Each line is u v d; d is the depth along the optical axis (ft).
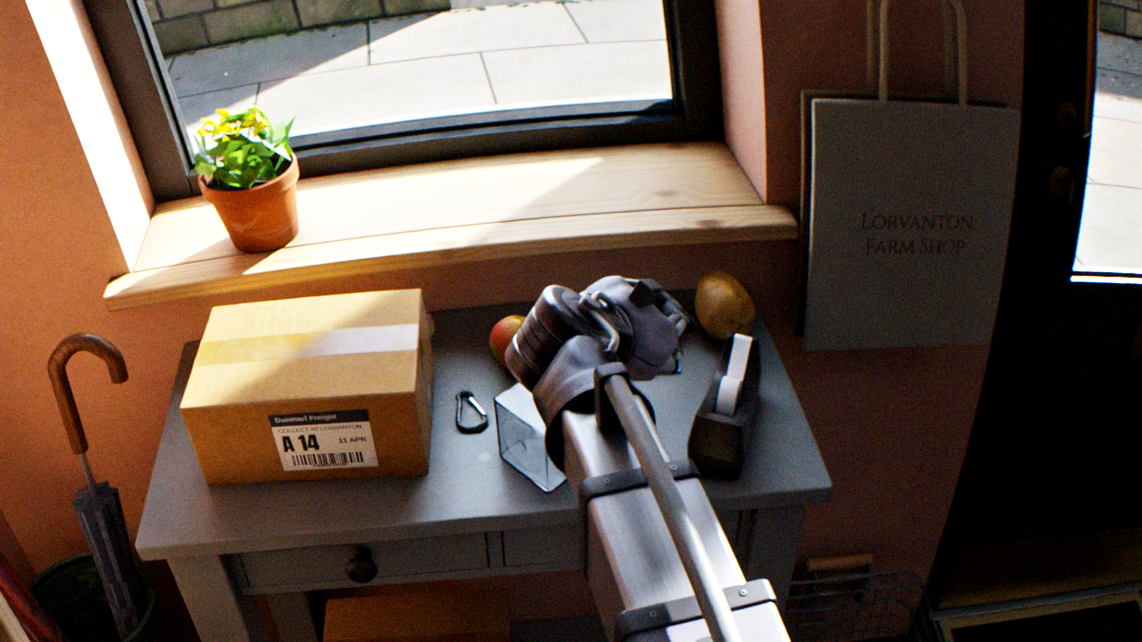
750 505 2.954
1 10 3.380
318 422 3.366
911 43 2.606
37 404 4.802
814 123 2.789
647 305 2.595
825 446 4.075
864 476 4.135
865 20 2.622
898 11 2.537
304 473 3.552
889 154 2.755
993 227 2.779
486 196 3.838
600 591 1.942
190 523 3.611
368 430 3.338
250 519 3.537
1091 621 4.230
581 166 3.821
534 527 3.215
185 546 3.561
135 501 5.168
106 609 5.415
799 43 2.794
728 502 2.966
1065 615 4.355
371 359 3.349
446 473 3.405
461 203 3.849
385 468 3.444
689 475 1.857
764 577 3.256
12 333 4.515
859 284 3.181
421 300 3.523
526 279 3.852
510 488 3.270
